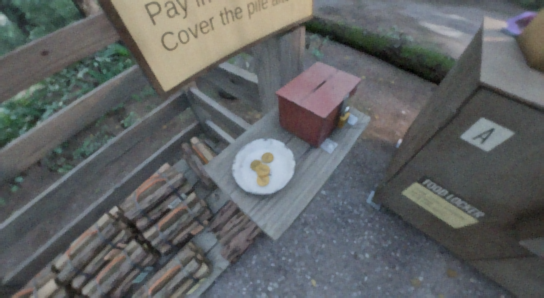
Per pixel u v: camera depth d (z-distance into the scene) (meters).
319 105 0.291
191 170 1.291
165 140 1.637
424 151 0.601
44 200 0.739
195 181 1.235
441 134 0.517
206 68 0.238
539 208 0.405
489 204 0.517
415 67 1.857
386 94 1.749
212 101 0.969
